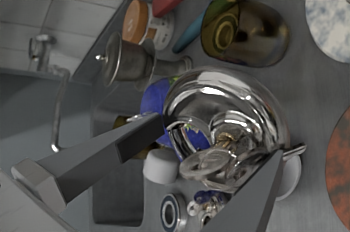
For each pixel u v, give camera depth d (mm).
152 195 689
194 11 619
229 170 141
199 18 554
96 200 1070
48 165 164
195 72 167
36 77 1172
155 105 423
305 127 372
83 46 961
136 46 559
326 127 346
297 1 397
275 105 154
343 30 305
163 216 602
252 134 154
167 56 696
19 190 134
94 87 1162
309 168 360
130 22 687
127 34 694
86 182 167
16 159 1074
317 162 352
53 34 884
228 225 115
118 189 1109
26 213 121
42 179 151
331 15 318
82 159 165
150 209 690
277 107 154
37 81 1171
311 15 342
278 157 143
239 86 155
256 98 153
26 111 1128
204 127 172
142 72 563
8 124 1088
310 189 355
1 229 115
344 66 332
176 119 180
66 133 1178
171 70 599
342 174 292
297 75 390
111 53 539
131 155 183
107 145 172
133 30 666
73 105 1214
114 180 1111
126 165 1141
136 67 552
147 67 570
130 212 1104
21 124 1110
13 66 1059
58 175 156
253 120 154
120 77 554
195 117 173
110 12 802
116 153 178
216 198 472
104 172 175
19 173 158
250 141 155
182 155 196
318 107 359
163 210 605
